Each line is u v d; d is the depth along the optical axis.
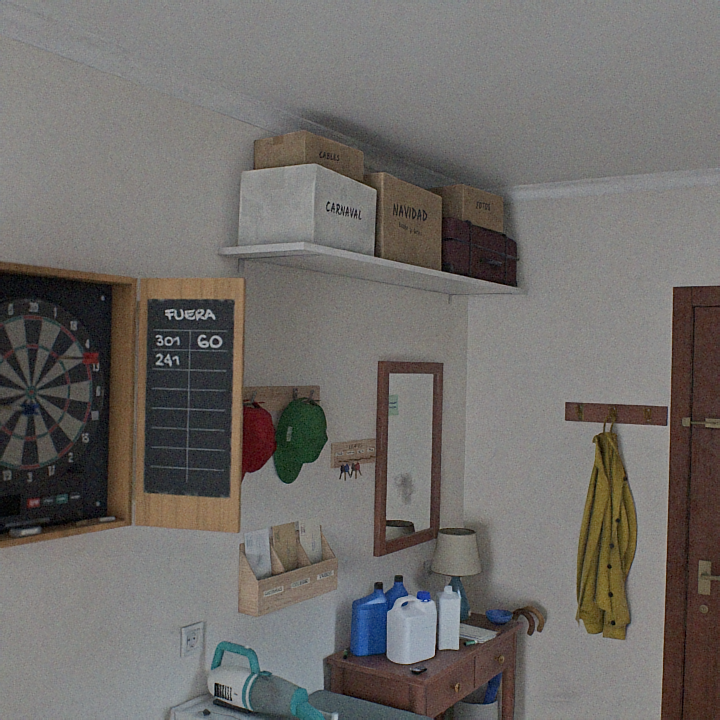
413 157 3.161
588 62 2.124
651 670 3.328
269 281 2.648
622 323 3.416
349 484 3.029
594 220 3.483
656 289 3.347
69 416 1.981
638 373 3.379
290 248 2.314
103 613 2.131
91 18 1.912
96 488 2.094
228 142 2.484
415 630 2.850
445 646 2.991
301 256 2.411
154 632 2.273
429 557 3.521
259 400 2.588
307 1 1.805
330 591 2.809
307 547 2.799
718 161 3.085
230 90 2.404
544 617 3.565
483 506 3.721
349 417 3.022
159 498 2.081
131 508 2.096
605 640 3.427
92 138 2.080
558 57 2.096
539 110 2.539
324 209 2.397
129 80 2.170
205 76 2.301
